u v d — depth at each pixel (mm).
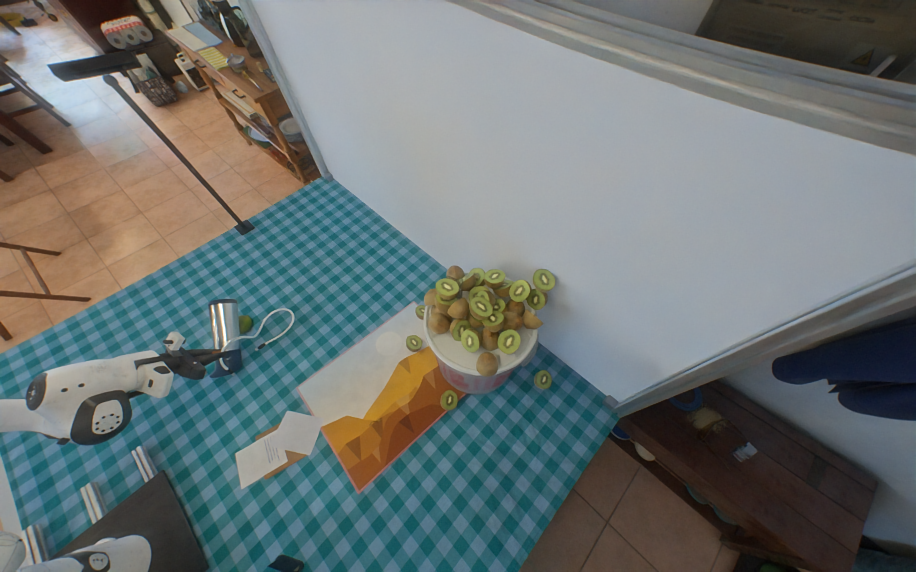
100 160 2919
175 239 2456
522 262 870
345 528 874
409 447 961
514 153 647
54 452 1004
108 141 3049
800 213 404
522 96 557
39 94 3417
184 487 940
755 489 1176
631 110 454
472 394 1031
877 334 830
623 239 594
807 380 989
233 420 1022
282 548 860
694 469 1207
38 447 1014
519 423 984
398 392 1038
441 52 623
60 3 3133
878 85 311
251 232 1410
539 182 648
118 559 795
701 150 428
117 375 777
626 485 1577
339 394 1043
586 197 592
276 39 1078
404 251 1331
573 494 1564
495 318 774
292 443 976
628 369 843
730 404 1313
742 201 434
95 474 969
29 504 944
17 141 3054
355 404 1025
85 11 3216
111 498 938
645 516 1519
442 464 936
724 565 1438
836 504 1156
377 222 1417
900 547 1346
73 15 3188
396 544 853
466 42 571
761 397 1299
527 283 803
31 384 712
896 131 308
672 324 644
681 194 478
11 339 2091
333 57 901
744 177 416
